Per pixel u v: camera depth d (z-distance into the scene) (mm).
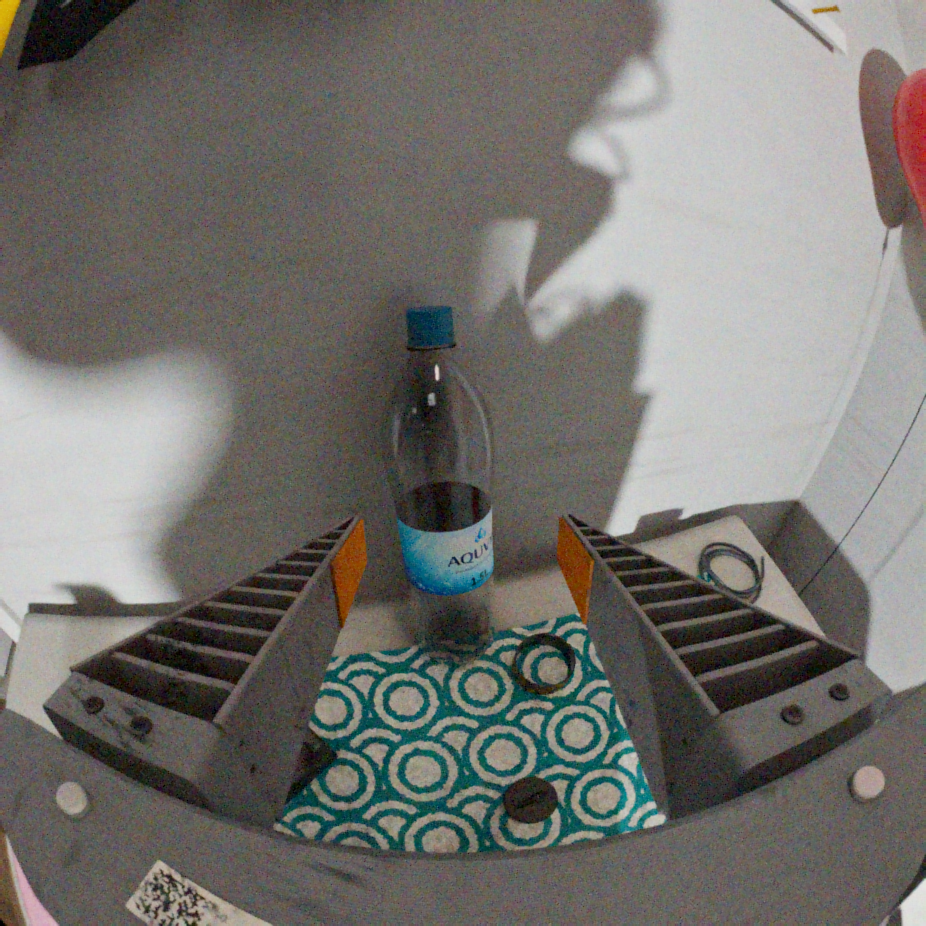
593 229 308
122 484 324
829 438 643
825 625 657
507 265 313
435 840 272
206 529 390
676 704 60
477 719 377
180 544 391
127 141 155
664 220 313
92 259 198
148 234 210
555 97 229
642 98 235
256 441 348
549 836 277
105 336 240
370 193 251
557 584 520
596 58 208
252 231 242
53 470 282
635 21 182
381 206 260
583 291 343
